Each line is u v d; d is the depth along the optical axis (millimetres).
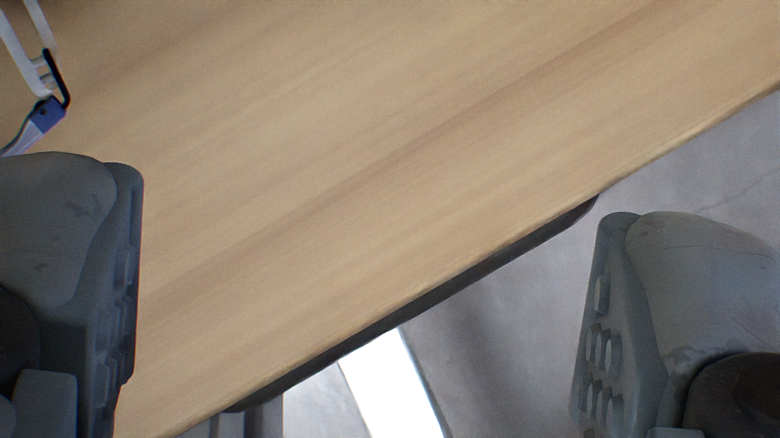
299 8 379
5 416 134
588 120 390
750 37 389
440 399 1314
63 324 146
